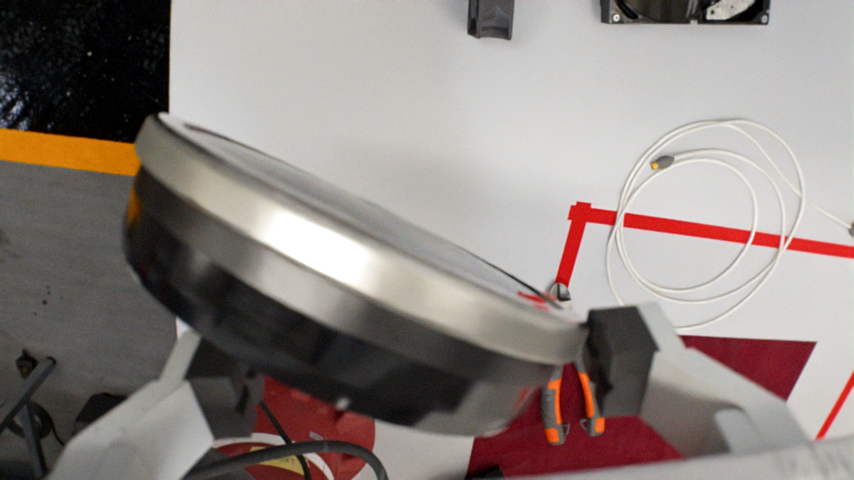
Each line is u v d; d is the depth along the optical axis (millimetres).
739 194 518
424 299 79
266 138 473
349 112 469
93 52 1102
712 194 517
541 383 106
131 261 94
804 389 630
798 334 594
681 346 102
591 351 118
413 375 84
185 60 442
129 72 1125
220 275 82
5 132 1154
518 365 94
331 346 81
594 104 476
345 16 437
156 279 88
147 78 1133
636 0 421
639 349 103
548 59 459
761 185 516
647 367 104
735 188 515
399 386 84
